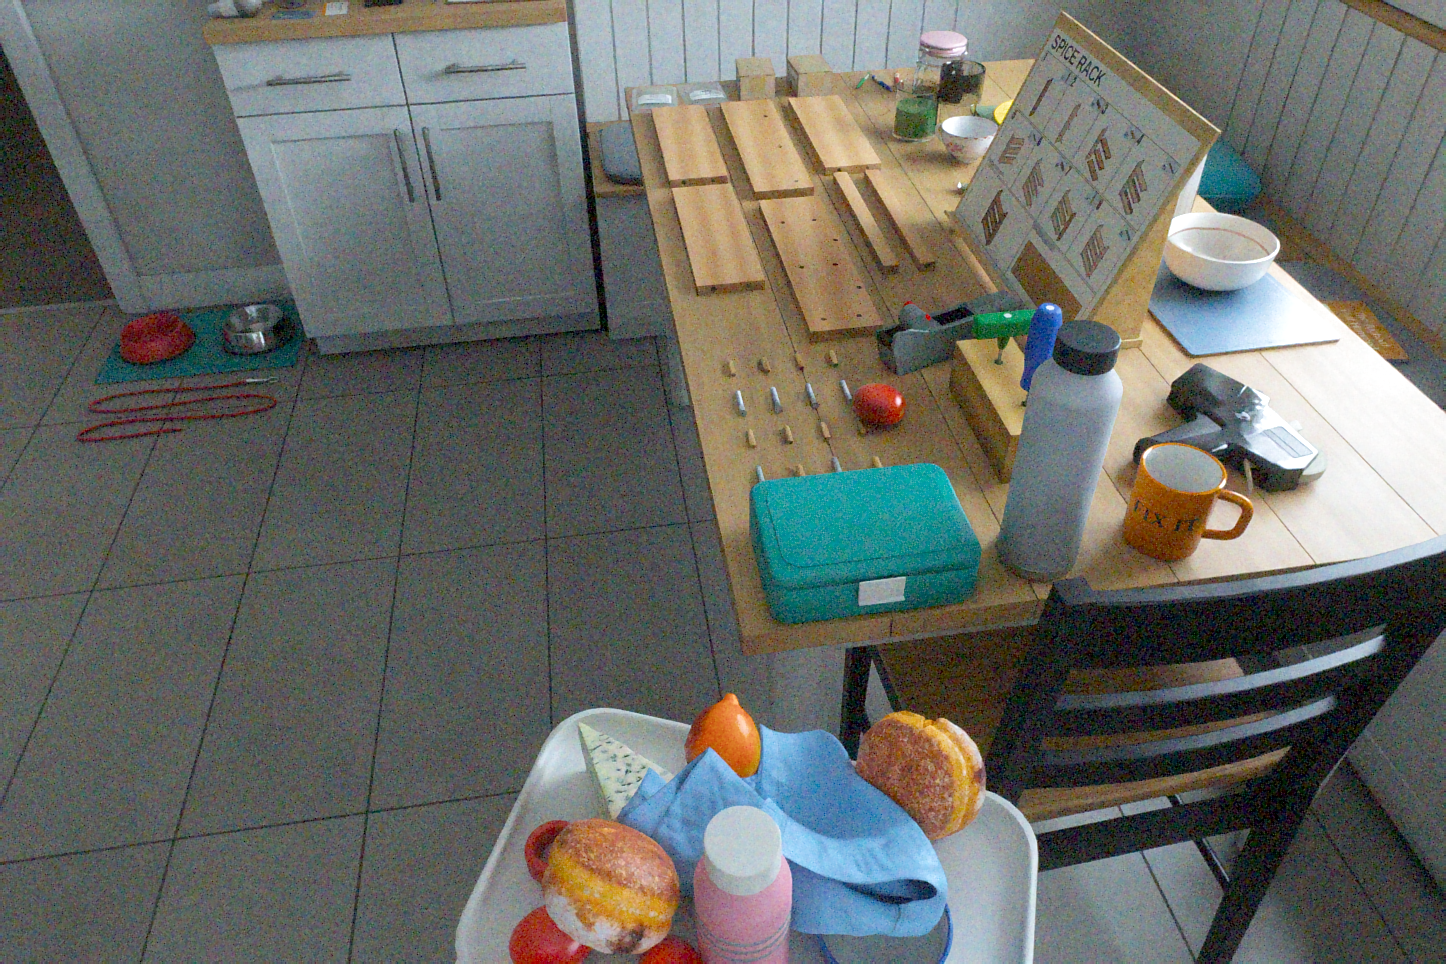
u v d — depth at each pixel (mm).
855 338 1411
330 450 2452
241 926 1575
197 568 2160
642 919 719
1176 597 857
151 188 2739
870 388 1242
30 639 2019
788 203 1689
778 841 664
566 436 2479
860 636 1039
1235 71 2439
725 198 1707
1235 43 2428
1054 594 854
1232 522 1124
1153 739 1266
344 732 1842
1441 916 1558
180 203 2775
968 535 1022
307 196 2413
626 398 2591
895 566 992
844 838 797
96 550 2205
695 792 820
